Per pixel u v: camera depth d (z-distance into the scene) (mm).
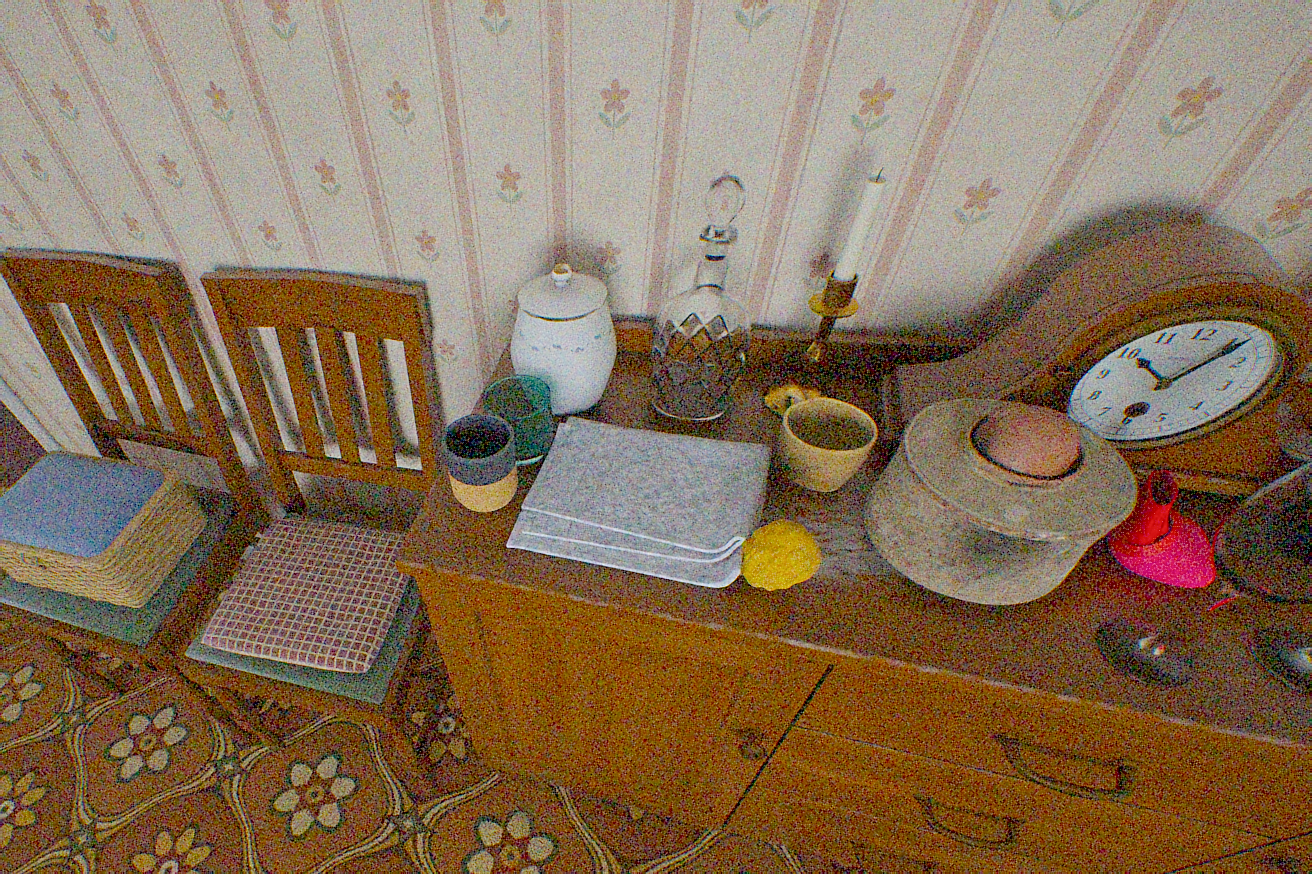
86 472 1172
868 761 746
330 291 959
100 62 826
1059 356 586
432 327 1000
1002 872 880
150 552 1148
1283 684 521
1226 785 579
